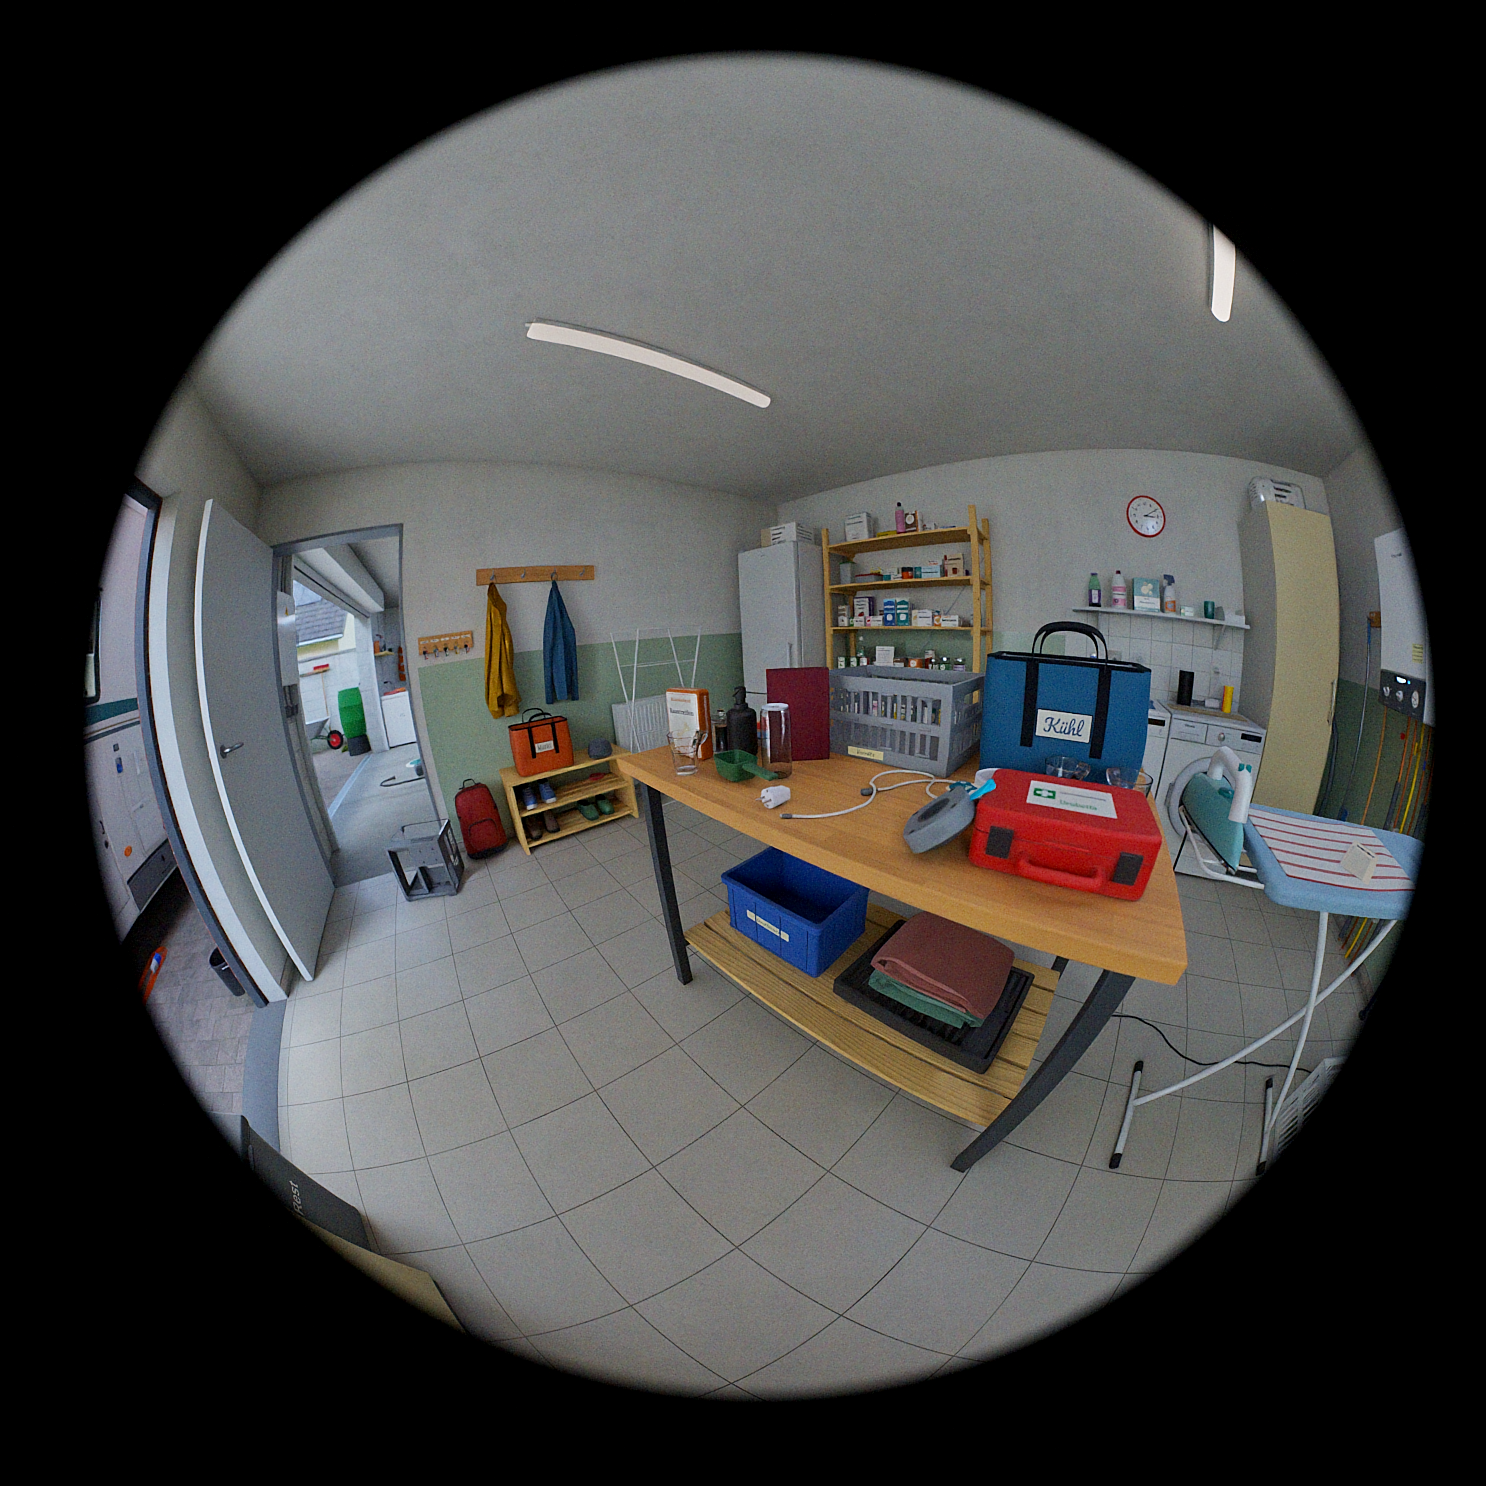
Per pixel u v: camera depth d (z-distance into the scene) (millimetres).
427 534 1611
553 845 2176
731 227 519
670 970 1278
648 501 2605
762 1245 343
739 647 3454
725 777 855
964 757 852
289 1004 535
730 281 774
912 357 1173
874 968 967
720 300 873
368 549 2480
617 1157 558
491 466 1772
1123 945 265
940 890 433
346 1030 612
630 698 2785
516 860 1979
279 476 742
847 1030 805
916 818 548
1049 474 1821
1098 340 658
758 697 3222
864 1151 582
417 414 1027
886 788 744
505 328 757
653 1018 1054
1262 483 599
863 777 825
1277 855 226
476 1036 840
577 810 2545
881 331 1025
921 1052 701
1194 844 371
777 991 957
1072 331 683
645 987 1188
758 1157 592
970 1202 361
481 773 2083
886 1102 719
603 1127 642
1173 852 1272
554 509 2141
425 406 1001
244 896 550
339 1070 444
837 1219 400
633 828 2419
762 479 2812
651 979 1229
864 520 2678
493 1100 631
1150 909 295
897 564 2817
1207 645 1327
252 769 743
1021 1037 659
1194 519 1189
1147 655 1655
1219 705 1316
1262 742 849
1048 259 389
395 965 1020
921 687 788
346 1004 718
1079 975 960
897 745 860
